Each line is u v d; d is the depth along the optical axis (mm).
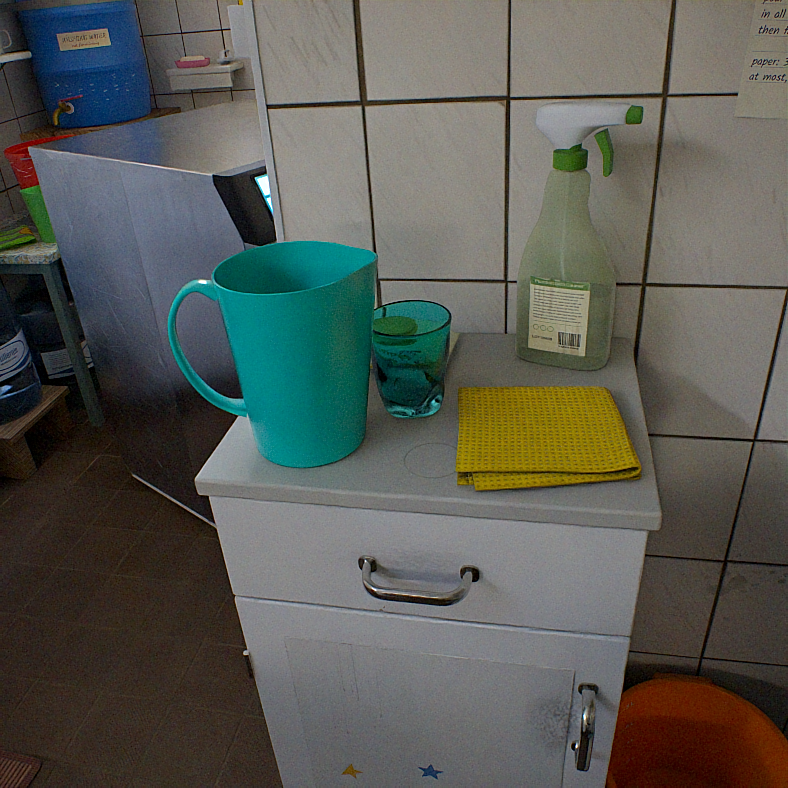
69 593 1646
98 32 2245
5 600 1637
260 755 1268
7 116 2363
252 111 1730
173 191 1260
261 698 820
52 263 2013
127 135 1561
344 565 680
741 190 743
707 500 947
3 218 2375
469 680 729
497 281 850
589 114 659
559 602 651
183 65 2488
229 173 1165
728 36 673
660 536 991
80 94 2307
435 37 726
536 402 710
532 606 660
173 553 1745
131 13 2340
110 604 1609
